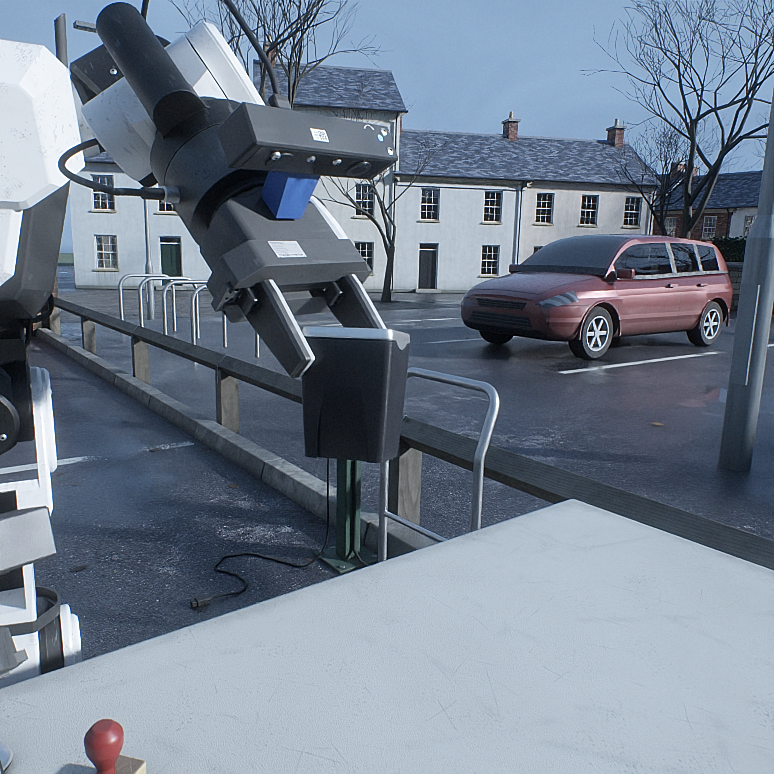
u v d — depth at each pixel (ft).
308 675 2.334
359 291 1.557
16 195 2.318
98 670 2.334
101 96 1.638
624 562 3.254
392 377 1.366
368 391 1.351
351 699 2.214
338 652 2.471
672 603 2.878
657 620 2.741
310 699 2.209
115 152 1.639
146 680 2.286
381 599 2.854
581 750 2.010
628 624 2.706
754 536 5.505
